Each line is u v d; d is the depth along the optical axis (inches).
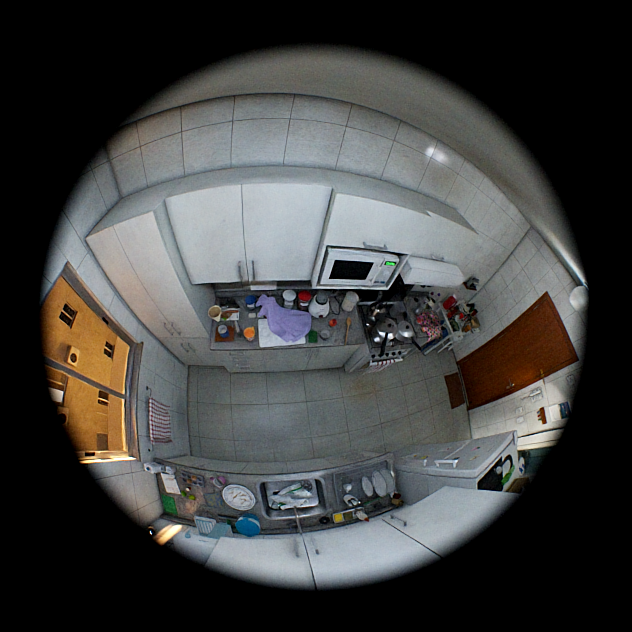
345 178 34.69
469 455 29.93
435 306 101.39
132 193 26.58
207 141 24.68
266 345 63.70
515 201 29.12
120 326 35.81
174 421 58.73
